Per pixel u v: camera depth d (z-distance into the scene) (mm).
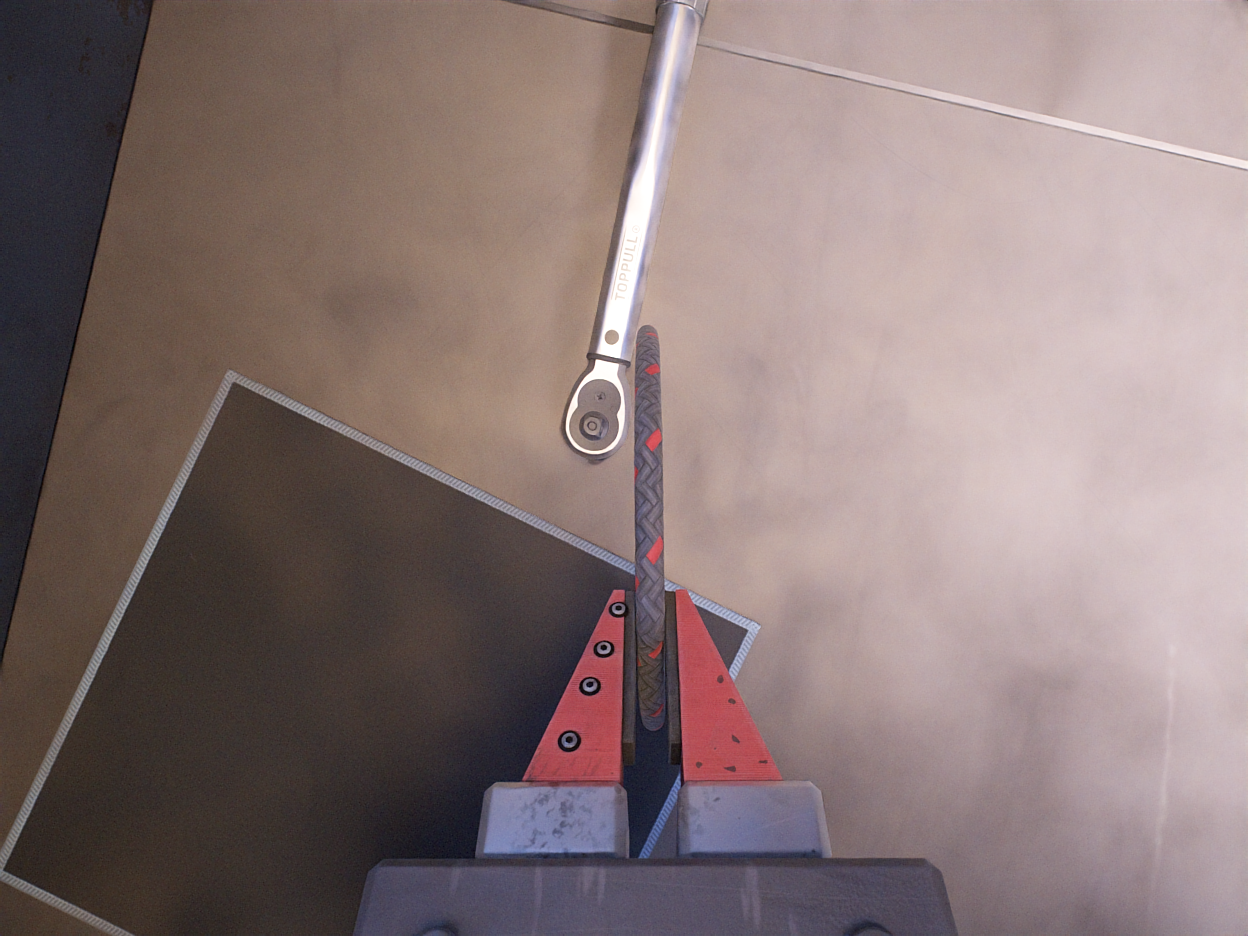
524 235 304
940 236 301
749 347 303
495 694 302
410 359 306
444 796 303
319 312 306
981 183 301
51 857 306
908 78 301
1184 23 299
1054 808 302
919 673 303
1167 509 300
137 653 305
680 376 304
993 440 301
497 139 304
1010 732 302
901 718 303
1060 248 300
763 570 303
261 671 304
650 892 90
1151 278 300
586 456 294
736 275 303
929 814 303
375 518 302
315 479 303
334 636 303
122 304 308
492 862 94
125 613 305
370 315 306
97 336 308
